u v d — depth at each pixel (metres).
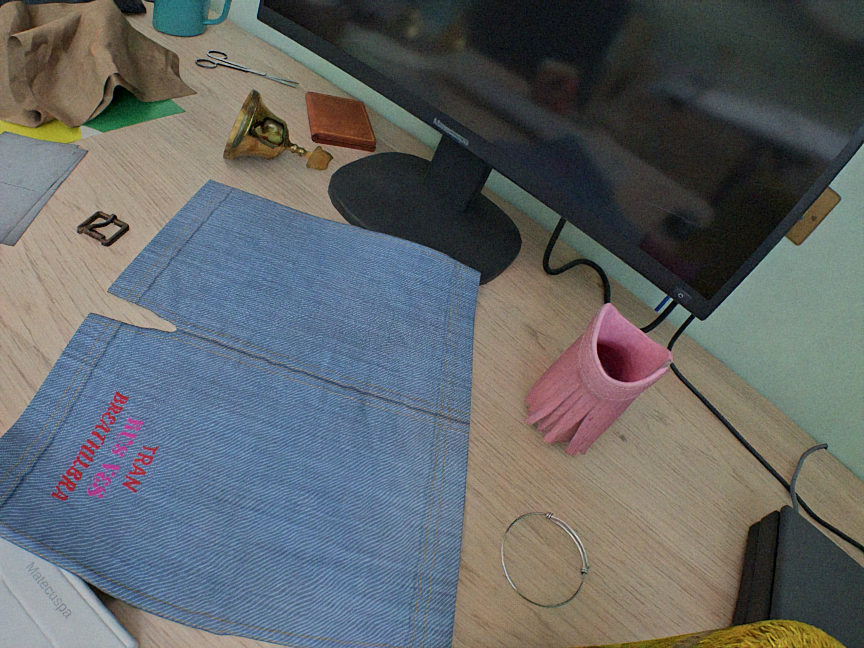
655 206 0.369
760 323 0.548
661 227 0.374
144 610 0.199
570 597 0.295
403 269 0.438
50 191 0.351
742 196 0.331
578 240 0.630
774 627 0.128
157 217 0.381
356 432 0.318
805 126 0.287
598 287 0.560
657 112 0.337
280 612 0.229
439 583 0.271
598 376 0.322
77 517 0.210
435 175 0.517
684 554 0.349
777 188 0.315
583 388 0.335
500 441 0.362
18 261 0.300
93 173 0.385
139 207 0.380
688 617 0.311
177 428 0.273
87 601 0.183
